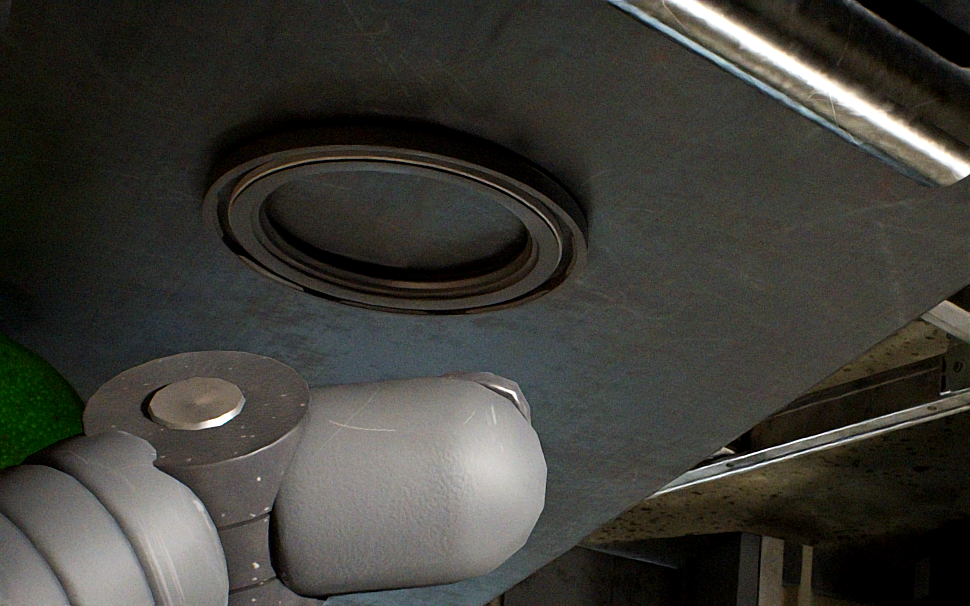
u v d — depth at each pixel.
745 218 0.563
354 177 0.557
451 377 0.229
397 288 0.600
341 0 0.488
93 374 0.676
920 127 0.473
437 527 0.216
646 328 0.623
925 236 0.565
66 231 0.594
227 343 0.650
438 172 0.537
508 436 0.219
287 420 0.215
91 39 0.508
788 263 0.583
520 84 0.513
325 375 0.665
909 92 0.468
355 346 0.646
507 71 0.509
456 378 0.229
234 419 0.215
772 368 0.640
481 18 0.490
